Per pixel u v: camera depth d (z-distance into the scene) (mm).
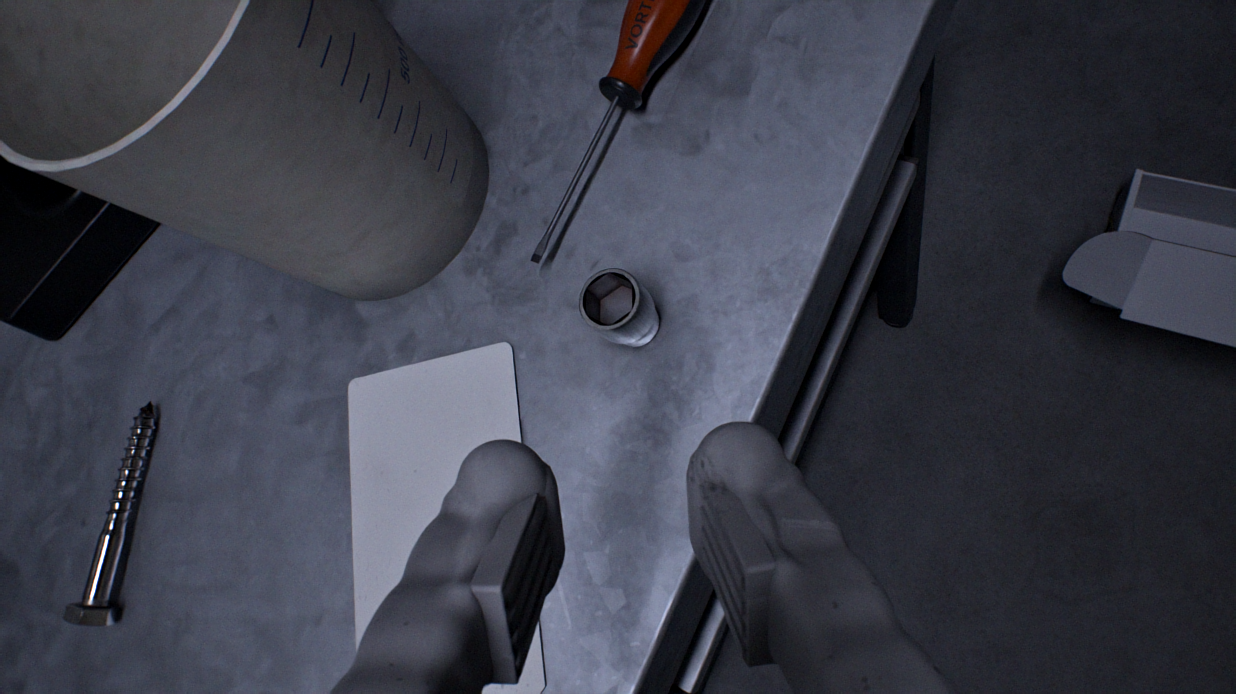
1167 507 939
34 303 366
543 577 155
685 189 297
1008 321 1050
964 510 1009
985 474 1012
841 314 563
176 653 317
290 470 322
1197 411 954
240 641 309
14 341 397
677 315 285
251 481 327
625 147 310
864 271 566
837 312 564
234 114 210
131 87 278
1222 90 1037
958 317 1072
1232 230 989
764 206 285
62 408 374
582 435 285
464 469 154
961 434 1033
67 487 360
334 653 295
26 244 373
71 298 376
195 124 204
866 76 286
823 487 1072
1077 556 956
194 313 361
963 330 1066
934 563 1005
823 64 292
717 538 147
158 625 324
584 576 272
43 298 368
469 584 129
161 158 208
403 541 295
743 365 273
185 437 344
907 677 106
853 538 1043
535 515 149
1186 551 921
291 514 316
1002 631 961
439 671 116
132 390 362
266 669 302
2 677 344
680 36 300
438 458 300
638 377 284
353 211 265
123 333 373
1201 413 952
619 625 264
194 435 343
